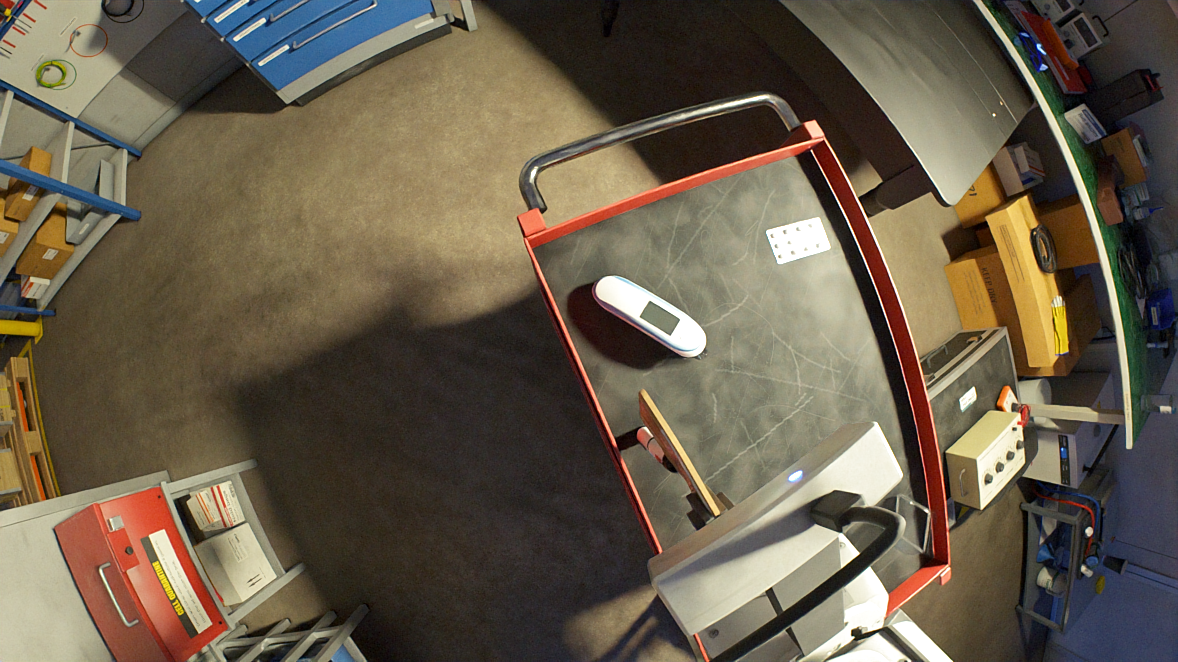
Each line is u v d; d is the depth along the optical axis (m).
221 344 1.332
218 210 1.351
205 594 0.792
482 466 1.319
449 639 1.295
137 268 1.344
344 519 1.311
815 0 0.624
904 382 0.511
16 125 0.638
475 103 1.362
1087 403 0.927
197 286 1.340
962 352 1.129
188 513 1.305
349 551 1.306
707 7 1.384
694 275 0.515
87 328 1.334
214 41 1.143
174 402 1.323
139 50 0.870
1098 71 0.541
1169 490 0.564
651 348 0.512
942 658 0.098
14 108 0.579
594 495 1.316
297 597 1.297
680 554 0.125
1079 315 0.883
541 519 1.313
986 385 1.040
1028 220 0.869
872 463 0.115
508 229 1.345
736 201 0.519
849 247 0.517
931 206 1.355
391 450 1.320
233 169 1.358
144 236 1.350
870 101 0.627
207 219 1.350
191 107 1.374
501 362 1.331
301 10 0.878
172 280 1.341
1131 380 0.529
